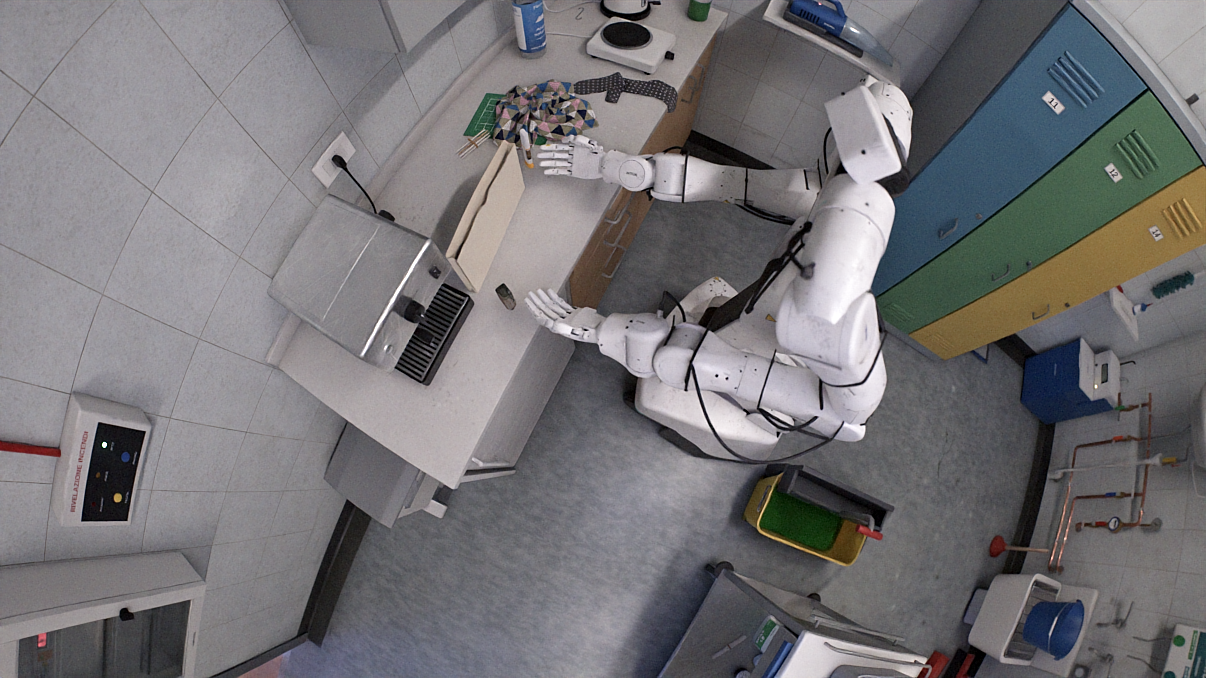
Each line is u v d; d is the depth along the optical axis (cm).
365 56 76.9
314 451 129.8
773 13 111.9
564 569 169.3
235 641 97.1
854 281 43.3
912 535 169.9
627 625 163.3
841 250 43.8
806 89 149.4
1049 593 113.9
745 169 84.4
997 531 166.8
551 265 103.7
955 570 163.2
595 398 186.6
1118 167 44.9
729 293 157.9
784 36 130.7
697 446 165.4
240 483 94.2
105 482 40.5
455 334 97.2
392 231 73.0
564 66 120.4
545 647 160.2
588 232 105.8
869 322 46.1
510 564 169.4
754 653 144.6
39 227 22.2
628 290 198.1
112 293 41.1
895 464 179.1
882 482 177.1
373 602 162.3
